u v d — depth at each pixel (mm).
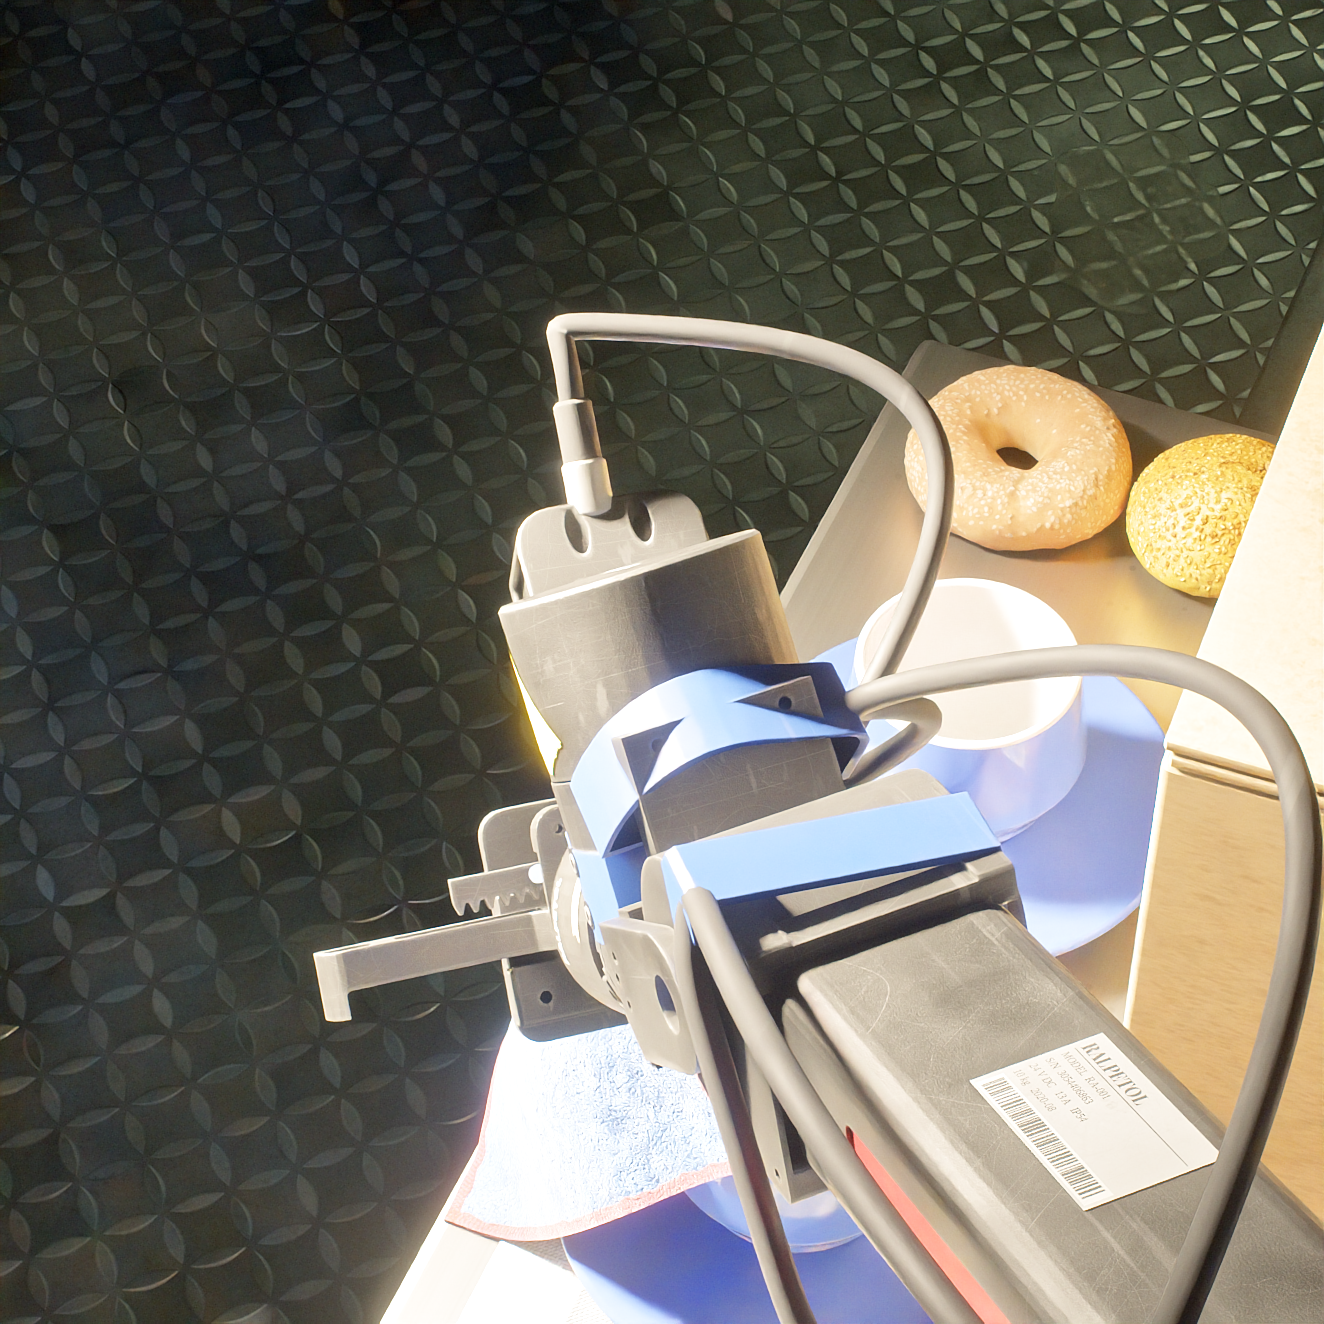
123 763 2374
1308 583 969
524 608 776
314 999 2242
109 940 2275
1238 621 960
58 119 2824
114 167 2785
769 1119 698
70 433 2585
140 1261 2114
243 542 2511
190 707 2407
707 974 687
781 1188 706
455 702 2408
